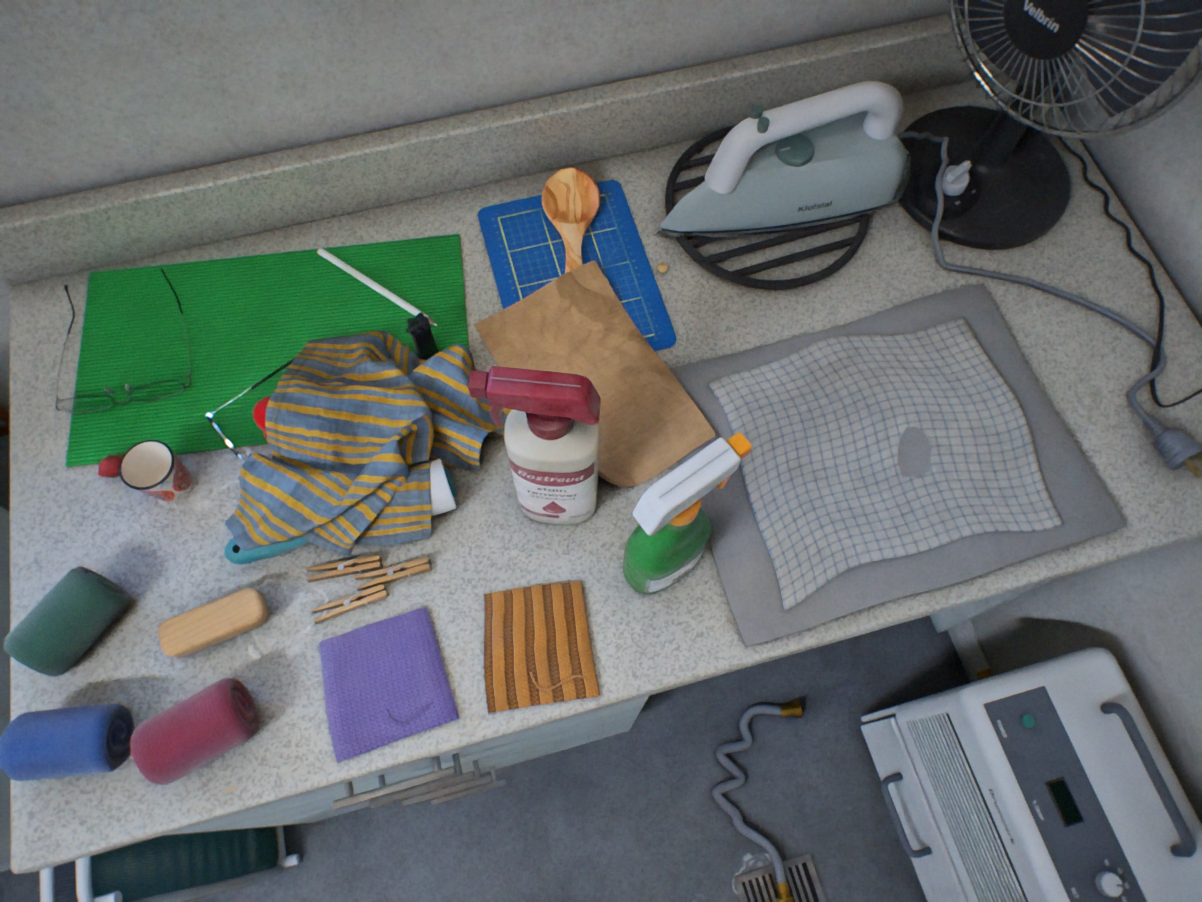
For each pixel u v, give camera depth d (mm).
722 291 929
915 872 1508
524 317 910
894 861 1515
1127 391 880
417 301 920
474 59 859
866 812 1547
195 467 846
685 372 871
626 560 745
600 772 1573
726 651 774
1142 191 965
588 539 816
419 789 982
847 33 966
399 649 768
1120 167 987
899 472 827
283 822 1259
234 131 860
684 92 938
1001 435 842
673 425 850
